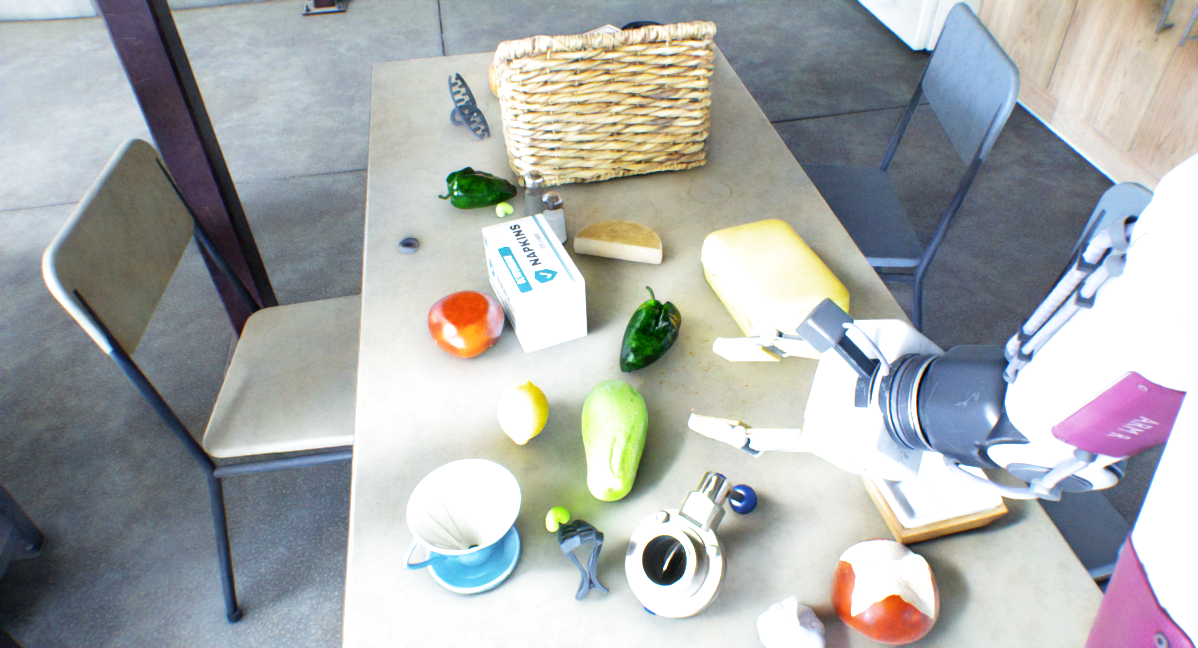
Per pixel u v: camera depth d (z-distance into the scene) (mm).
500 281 1164
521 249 1144
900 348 557
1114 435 375
